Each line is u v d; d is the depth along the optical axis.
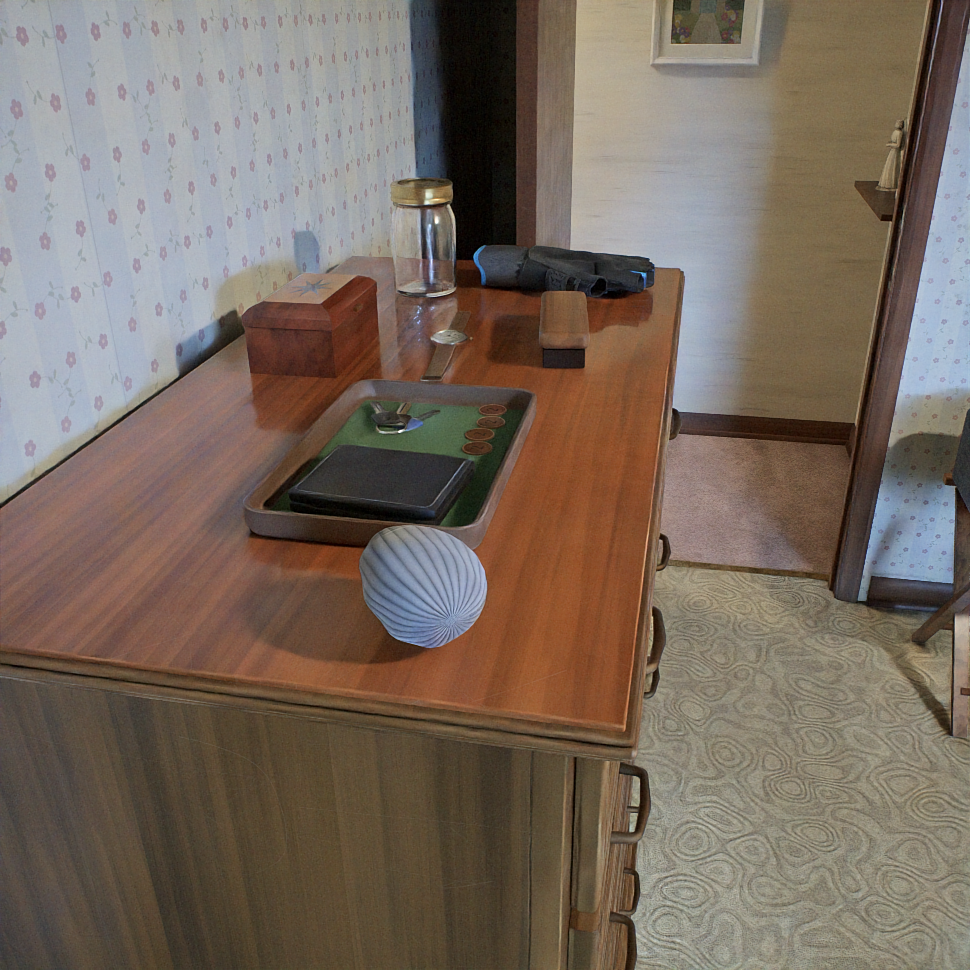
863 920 1.795
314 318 0.912
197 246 1.009
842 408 3.662
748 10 3.116
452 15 1.924
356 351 0.990
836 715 2.311
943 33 2.075
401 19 1.609
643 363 0.963
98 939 0.687
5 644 0.553
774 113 3.250
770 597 2.771
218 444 0.800
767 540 3.062
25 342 0.757
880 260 3.392
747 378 3.687
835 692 2.388
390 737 0.536
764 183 3.357
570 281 1.149
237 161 1.080
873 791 2.088
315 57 1.270
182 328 0.993
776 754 2.195
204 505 0.703
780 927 1.785
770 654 2.531
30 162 0.744
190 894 0.640
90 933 0.685
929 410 2.461
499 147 2.390
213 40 1.004
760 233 3.436
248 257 1.127
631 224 3.516
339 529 0.639
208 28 0.992
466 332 1.061
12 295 0.737
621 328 1.066
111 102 0.840
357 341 0.990
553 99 1.795
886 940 1.755
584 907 0.620
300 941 0.638
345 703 0.510
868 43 3.098
